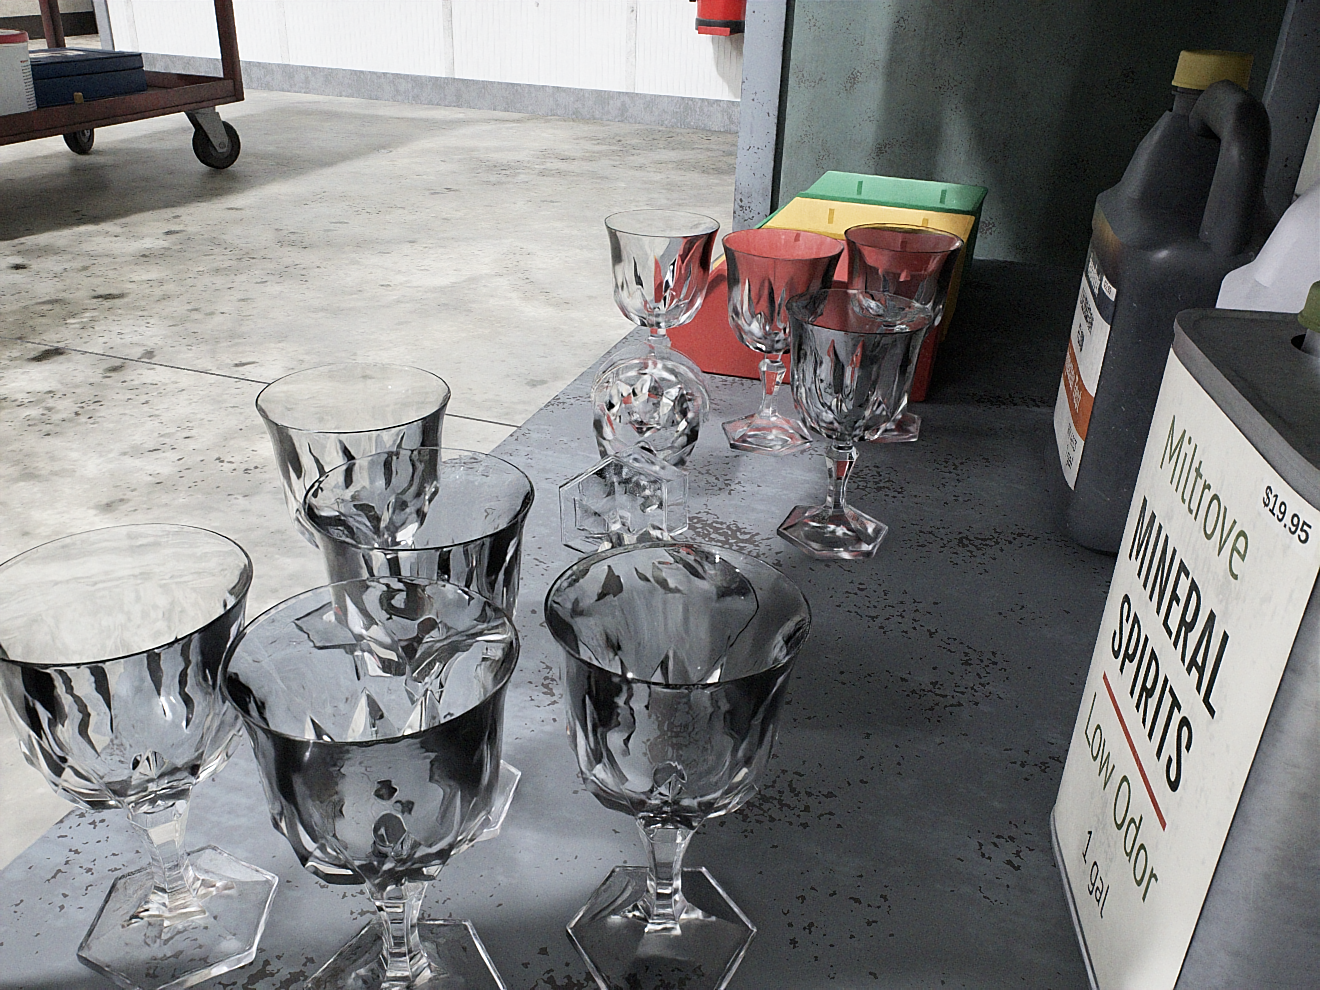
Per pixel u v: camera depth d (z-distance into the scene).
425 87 3.631
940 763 0.551
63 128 2.131
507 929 0.451
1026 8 1.461
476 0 3.462
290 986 0.423
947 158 1.569
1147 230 0.666
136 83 2.517
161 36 3.869
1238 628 0.331
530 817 0.508
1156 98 1.456
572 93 3.483
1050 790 0.536
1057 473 0.784
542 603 0.668
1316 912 0.331
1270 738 0.317
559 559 0.715
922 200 1.357
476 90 3.579
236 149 2.640
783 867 0.486
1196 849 0.351
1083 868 0.455
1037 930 0.460
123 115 2.265
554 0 3.386
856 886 0.478
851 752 0.556
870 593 0.691
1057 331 1.170
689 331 1.008
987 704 0.595
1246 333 0.400
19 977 0.423
